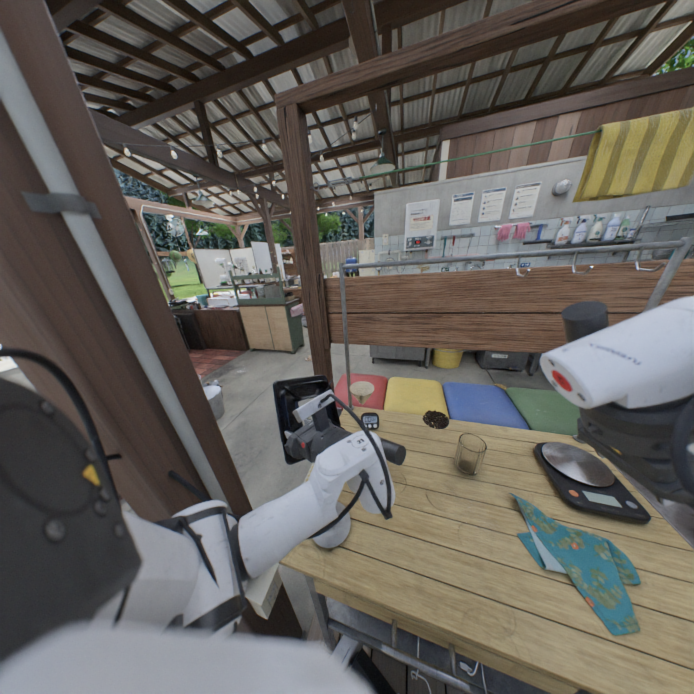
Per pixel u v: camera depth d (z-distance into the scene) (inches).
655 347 7.13
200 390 13.57
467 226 93.70
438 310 28.79
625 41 101.37
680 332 6.96
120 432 9.83
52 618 2.45
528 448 25.80
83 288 8.44
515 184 83.90
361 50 55.41
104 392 9.21
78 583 2.95
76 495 3.78
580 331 9.45
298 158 25.59
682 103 68.01
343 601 17.62
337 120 140.87
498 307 26.58
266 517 11.40
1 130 6.59
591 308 9.21
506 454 25.27
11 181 6.80
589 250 18.91
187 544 8.87
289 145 25.31
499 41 18.37
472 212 91.24
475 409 42.88
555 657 12.71
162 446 11.59
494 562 16.86
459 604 14.88
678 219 69.29
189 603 8.41
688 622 13.50
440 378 94.29
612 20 90.79
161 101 122.30
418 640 22.64
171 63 102.08
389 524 19.61
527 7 16.91
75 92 7.96
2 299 7.43
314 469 13.16
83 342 8.52
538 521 18.64
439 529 18.97
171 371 11.81
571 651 12.85
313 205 28.93
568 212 82.81
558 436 27.05
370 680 23.70
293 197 27.55
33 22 7.02
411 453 26.38
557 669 12.35
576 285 23.51
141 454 10.66
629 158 18.79
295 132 24.61
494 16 17.54
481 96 127.75
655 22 90.85
